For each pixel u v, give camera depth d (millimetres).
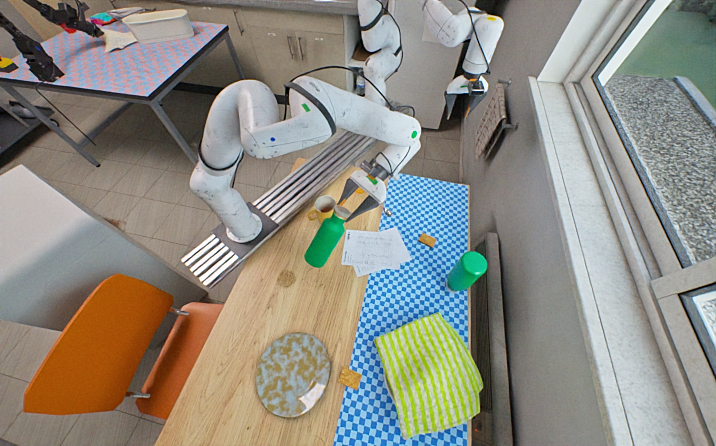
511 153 1221
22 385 1381
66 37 1856
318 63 2221
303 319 847
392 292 893
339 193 1132
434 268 940
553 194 778
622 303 593
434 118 2346
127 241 1052
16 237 863
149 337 1010
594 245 674
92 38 1846
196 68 2524
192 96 2819
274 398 721
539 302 803
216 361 783
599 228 701
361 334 821
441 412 661
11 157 2321
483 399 876
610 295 603
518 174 1108
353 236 1014
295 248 988
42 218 904
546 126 934
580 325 628
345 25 1961
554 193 774
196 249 943
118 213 1983
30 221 897
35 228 882
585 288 612
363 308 865
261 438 685
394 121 625
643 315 578
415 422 650
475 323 1052
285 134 522
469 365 723
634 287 613
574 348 633
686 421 474
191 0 1999
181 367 1037
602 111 883
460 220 1052
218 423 703
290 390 738
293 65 2284
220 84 2613
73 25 1625
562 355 668
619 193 735
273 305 872
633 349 542
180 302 1444
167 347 1073
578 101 974
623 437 465
